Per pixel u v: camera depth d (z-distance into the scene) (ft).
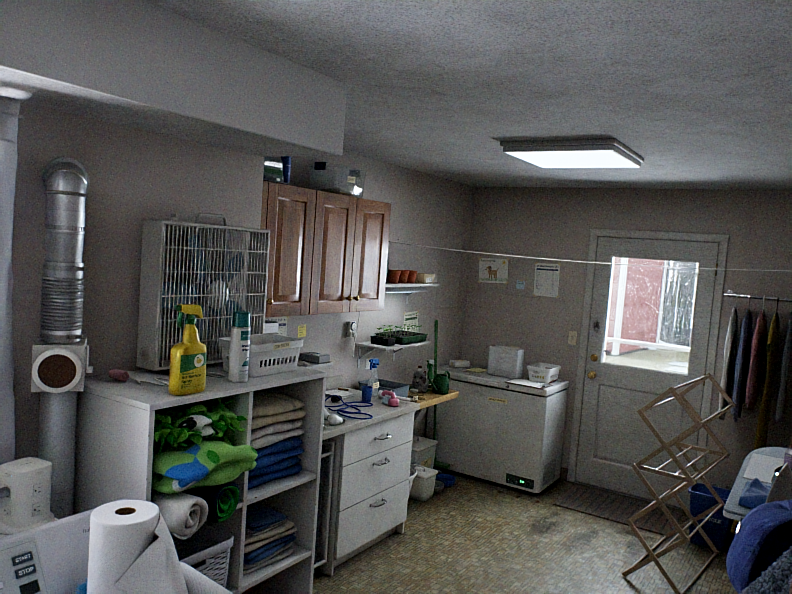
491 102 8.715
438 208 17.855
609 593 12.100
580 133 10.357
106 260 7.254
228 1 5.698
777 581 3.241
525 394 16.750
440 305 18.497
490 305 19.337
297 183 13.068
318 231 12.137
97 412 6.648
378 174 15.352
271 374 8.012
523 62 6.835
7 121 5.702
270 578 8.939
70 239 6.344
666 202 16.671
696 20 5.344
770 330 14.015
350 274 13.090
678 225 16.531
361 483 12.378
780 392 13.893
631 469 17.277
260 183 9.084
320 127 7.960
